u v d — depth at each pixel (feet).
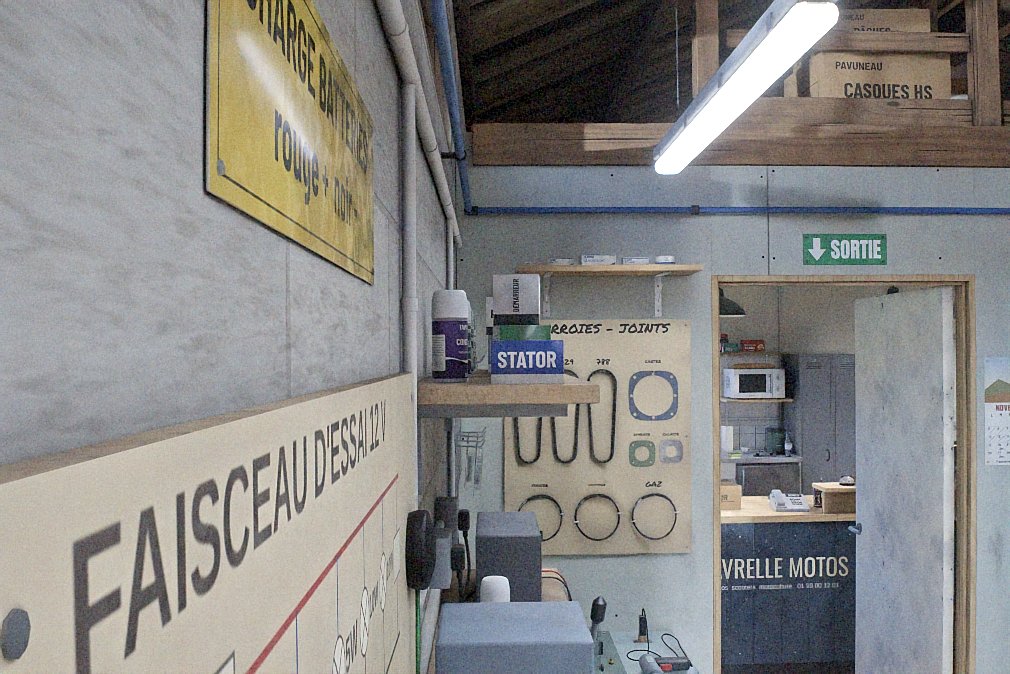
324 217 1.948
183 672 0.864
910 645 11.176
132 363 0.914
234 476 1.052
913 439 11.121
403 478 3.095
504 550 6.094
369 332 2.740
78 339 0.791
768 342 26.732
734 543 15.969
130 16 0.906
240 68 1.285
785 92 11.576
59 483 0.618
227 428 1.026
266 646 1.189
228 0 1.223
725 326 26.710
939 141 9.856
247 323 1.357
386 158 3.221
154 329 0.976
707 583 9.869
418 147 4.693
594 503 9.802
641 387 9.821
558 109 17.407
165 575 0.821
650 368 9.825
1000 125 10.037
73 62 0.780
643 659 8.331
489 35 11.836
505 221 9.855
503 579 5.220
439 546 4.673
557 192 9.868
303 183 1.728
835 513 16.003
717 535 9.875
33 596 0.579
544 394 3.809
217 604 0.978
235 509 1.054
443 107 8.866
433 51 8.868
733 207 9.726
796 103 10.132
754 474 24.619
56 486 0.614
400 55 3.313
